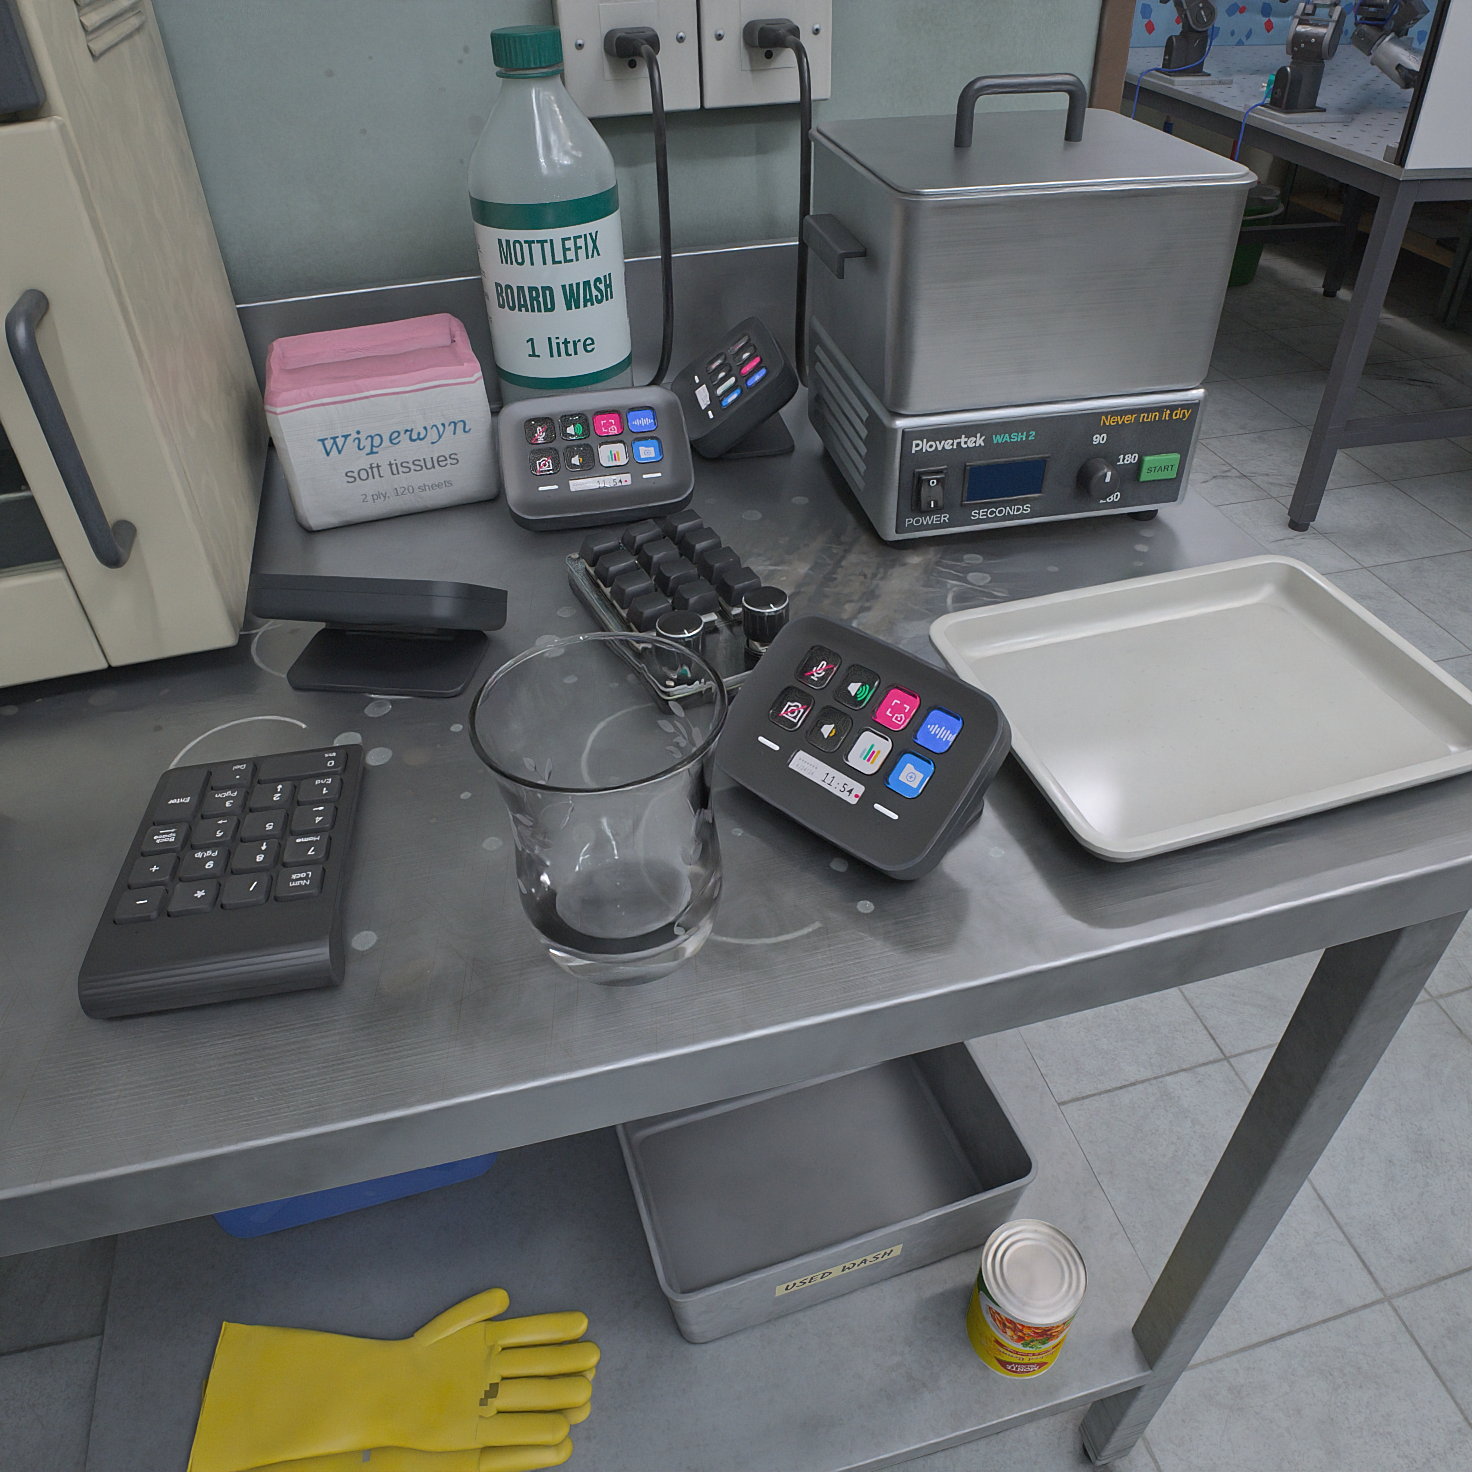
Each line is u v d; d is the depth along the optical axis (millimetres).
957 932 398
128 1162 334
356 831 446
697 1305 766
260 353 711
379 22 635
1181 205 503
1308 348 3017
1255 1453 963
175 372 492
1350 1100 578
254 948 371
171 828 424
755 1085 384
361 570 604
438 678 516
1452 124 1732
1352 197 3164
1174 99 2370
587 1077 358
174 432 473
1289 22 2853
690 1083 374
